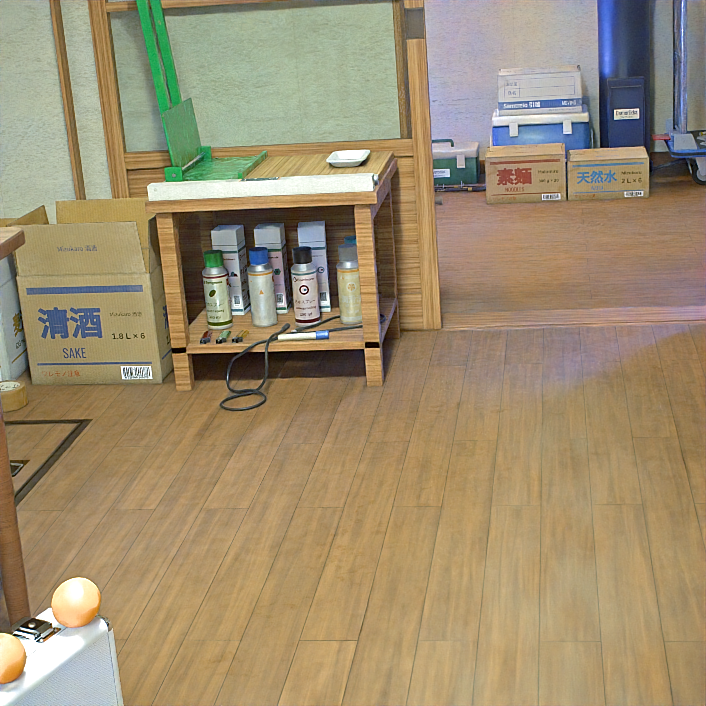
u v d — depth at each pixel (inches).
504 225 207.05
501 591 97.15
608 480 114.24
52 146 159.39
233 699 86.12
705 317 155.68
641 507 108.77
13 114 158.80
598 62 232.70
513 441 123.97
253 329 146.47
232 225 152.05
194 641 93.44
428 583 99.07
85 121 157.95
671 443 120.91
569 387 136.58
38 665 62.53
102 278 144.10
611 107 228.62
